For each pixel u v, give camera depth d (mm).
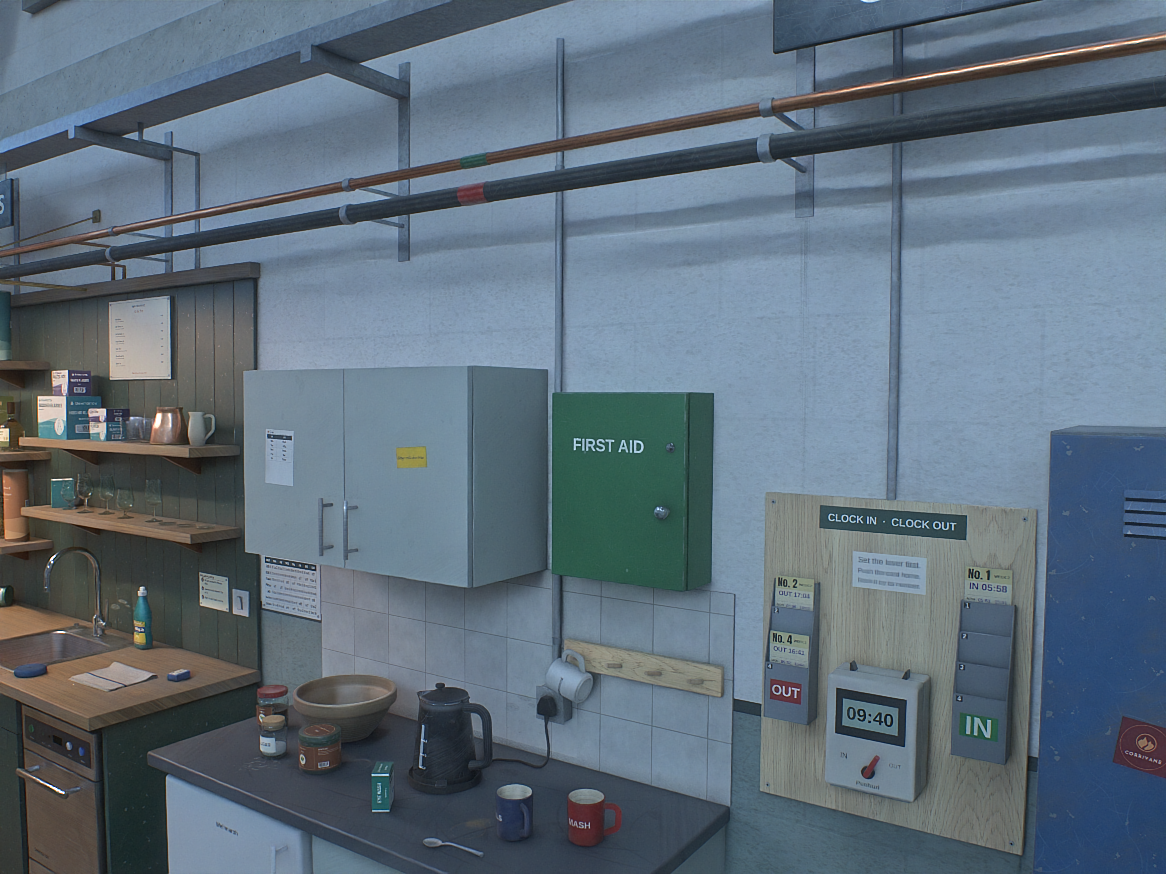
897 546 1855
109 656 3191
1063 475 1298
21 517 3760
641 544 2052
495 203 2437
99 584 3442
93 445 3240
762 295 2022
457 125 2503
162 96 2698
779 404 2009
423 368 2168
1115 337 1640
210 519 3174
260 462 2527
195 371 3196
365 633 2760
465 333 2510
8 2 3959
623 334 2227
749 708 2073
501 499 2206
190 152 3100
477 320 2485
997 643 1725
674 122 1880
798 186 1959
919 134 1610
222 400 3112
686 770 2157
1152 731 1242
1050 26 1679
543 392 2336
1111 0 1621
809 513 1958
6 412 3859
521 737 2434
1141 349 1617
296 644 2962
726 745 2096
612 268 2238
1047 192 1694
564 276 2319
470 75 2471
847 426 1925
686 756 2155
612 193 2231
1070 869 1306
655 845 1910
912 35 1821
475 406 2116
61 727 2750
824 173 1934
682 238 2128
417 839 1928
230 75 2522
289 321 2927
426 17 2139
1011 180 1729
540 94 2342
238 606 3077
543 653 2383
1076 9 1653
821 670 1954
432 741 2168
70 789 2678
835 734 1830
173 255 3281
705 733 2125
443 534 2150
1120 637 1263
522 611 2417
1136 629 1251
